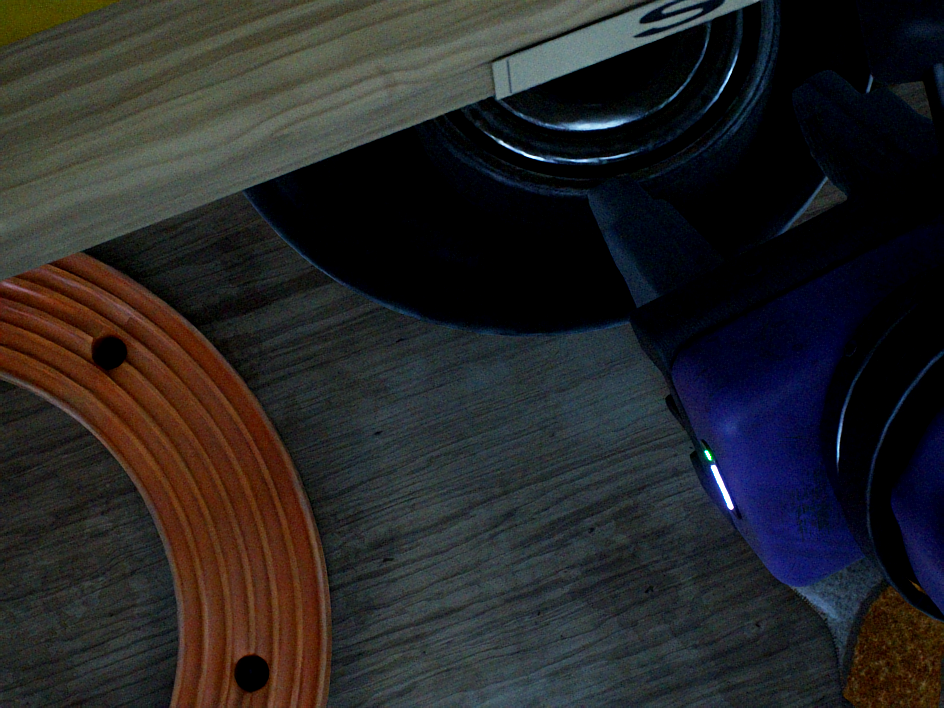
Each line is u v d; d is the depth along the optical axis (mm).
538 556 644
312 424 651
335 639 644
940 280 389
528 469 647
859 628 628
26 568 650
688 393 411
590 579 643
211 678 625
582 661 640
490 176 594
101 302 638
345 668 643
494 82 246
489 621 643
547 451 647
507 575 644
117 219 243
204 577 628
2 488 653
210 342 634
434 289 629
